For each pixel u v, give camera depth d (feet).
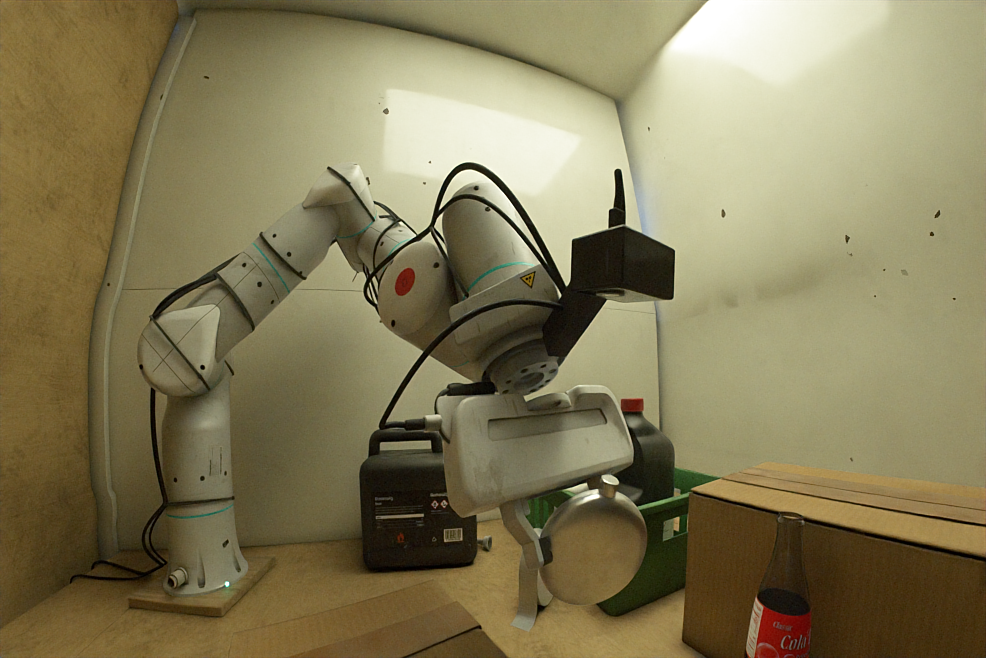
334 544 2.529
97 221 1.803
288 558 2.243
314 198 1.837
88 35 1.356
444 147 3.008
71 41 1.252
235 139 2.372
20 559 1.220
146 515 2.086
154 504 2.113
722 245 2.924
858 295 1.920
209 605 1.501
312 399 2.577
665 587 1.721
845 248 1.938
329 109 2.647
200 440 1.676
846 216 1.889
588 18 2.858
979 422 1.250
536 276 0.907
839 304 2.061
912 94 1.345
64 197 1.482
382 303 1.237
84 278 1.773
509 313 0.897
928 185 1.379
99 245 1.862
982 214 1.143
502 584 1.995
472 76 3.126
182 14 2.147
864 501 0.924
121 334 2.055
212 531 1.695
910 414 1.629
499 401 0.885
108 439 1.997
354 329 2.705
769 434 2.651
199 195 2.276
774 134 2.279
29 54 1.020
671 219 3.467
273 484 2.450
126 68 1.751
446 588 1.960
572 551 0.823
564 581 0.847
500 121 3.218
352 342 2.697
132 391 2.081
